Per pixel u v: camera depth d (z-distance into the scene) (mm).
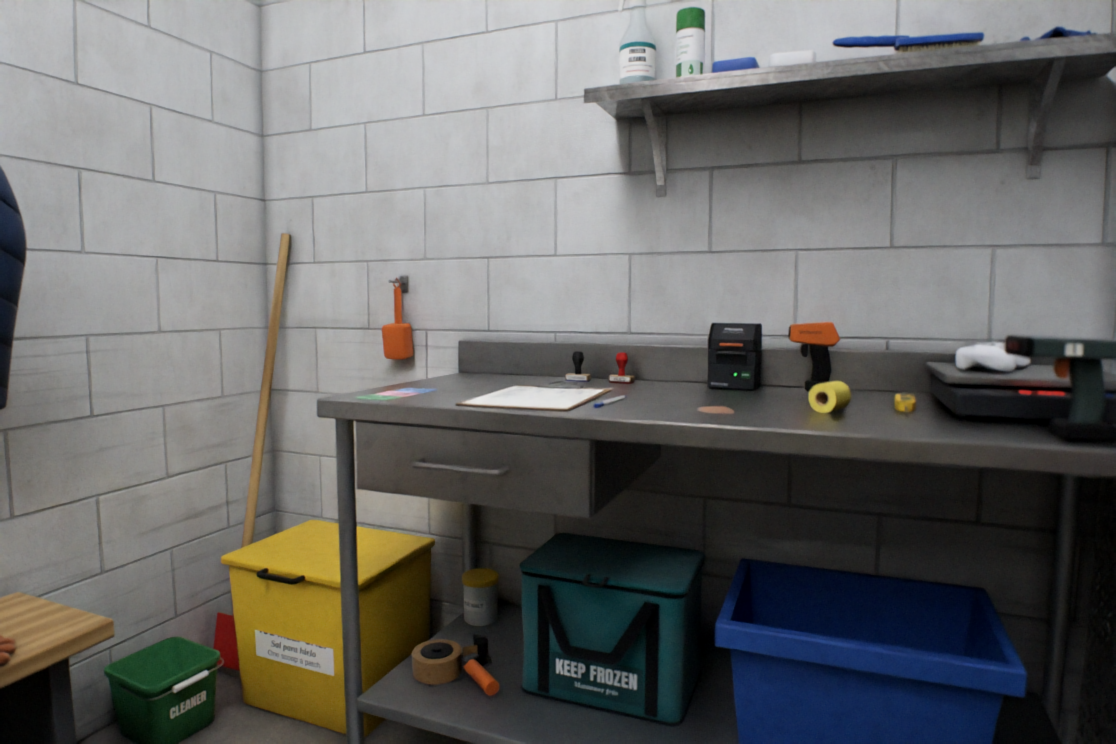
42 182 1562
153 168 1826
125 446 1781
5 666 1195
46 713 1313
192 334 1963
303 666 1756
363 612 1683
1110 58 1248
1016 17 1404
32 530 1567
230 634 2023
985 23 1426
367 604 1696
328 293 2128
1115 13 1338
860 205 1549
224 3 2013
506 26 1835
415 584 1895
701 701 1458
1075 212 1394
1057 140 1396
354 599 1461
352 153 2054
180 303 1922
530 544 1935
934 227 1496
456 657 1540
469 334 1953
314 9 2065
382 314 2059
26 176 1528
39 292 1567
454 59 1901
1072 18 1366
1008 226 1443
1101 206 1376
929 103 1479
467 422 1282
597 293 1801
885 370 1535
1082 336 1408
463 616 1862
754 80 1387
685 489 1755
